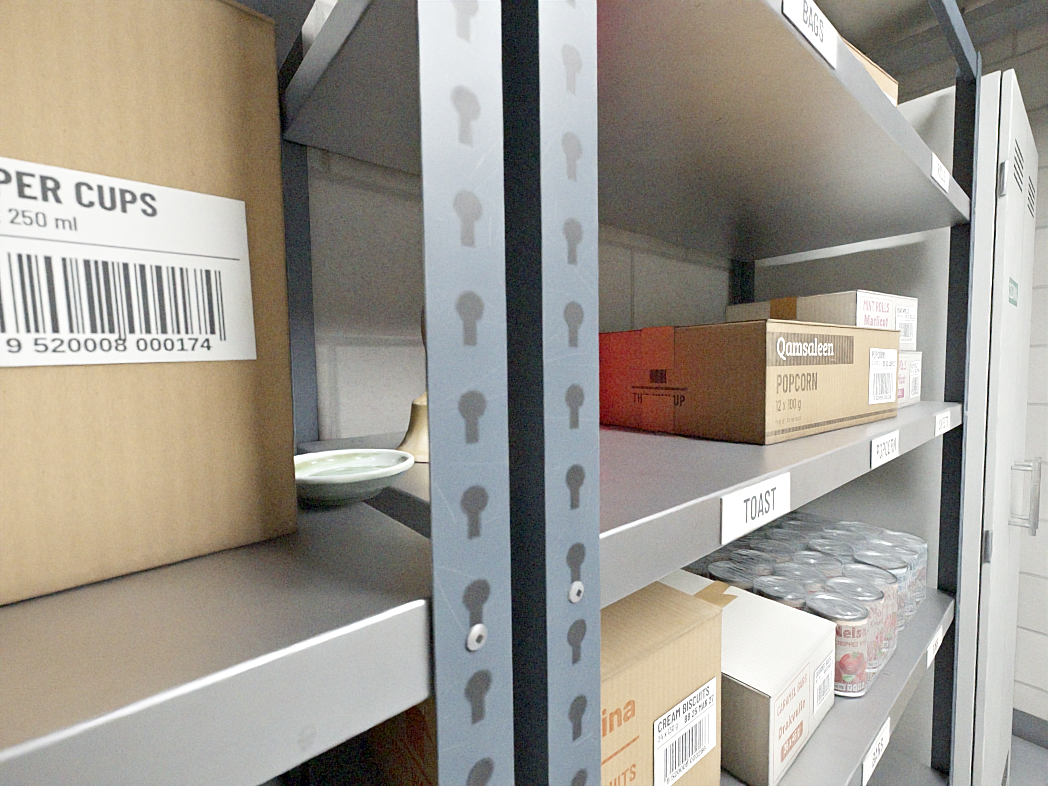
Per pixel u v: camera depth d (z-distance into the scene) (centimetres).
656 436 56.0
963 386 92.5
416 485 34.9
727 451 46.1
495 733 19.8
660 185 68.6
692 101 46.5
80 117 18.7
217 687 13.7
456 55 17.5
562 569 22.0
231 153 22.4
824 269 112.5
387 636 17.0
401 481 36.1
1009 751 133.2
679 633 45.5
